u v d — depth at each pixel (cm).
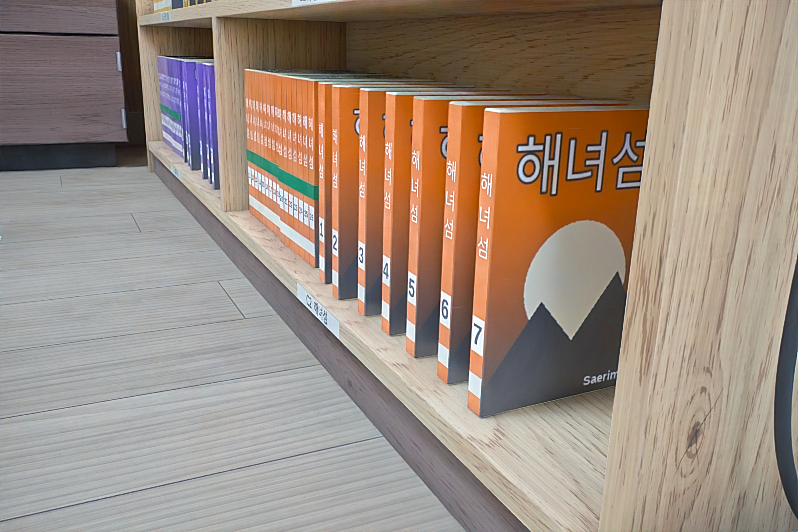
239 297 83.8
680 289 26.6
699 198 25.7
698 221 26.0
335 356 62.8
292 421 56.6
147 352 68.4
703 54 24.0
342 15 74.2
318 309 63.0
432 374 49.2
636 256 27.2
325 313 61.4
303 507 46.1
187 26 150.0
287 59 92.8
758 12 24.5
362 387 57.6
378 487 48.4
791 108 26.5
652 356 27.0
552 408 44.9
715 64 24.3
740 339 28.9
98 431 54.5
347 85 58.0
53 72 153.1
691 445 29.4
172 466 50.2
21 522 44.0
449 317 46.3
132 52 196.4
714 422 29.6
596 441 41.3
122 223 116.2
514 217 40.5
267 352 69.1
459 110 42.5
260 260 79.9
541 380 44.8
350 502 46.8
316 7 59.5
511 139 39.0
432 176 48.0
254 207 91.6
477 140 43.4
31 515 44.7
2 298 81.6
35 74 151.7
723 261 27.2
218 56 89.1
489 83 66.0
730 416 30.0
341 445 53.4
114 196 136.0
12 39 148.3
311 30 93.2
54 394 59.9
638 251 27.1
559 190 41.4
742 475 31.5
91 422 55.7
